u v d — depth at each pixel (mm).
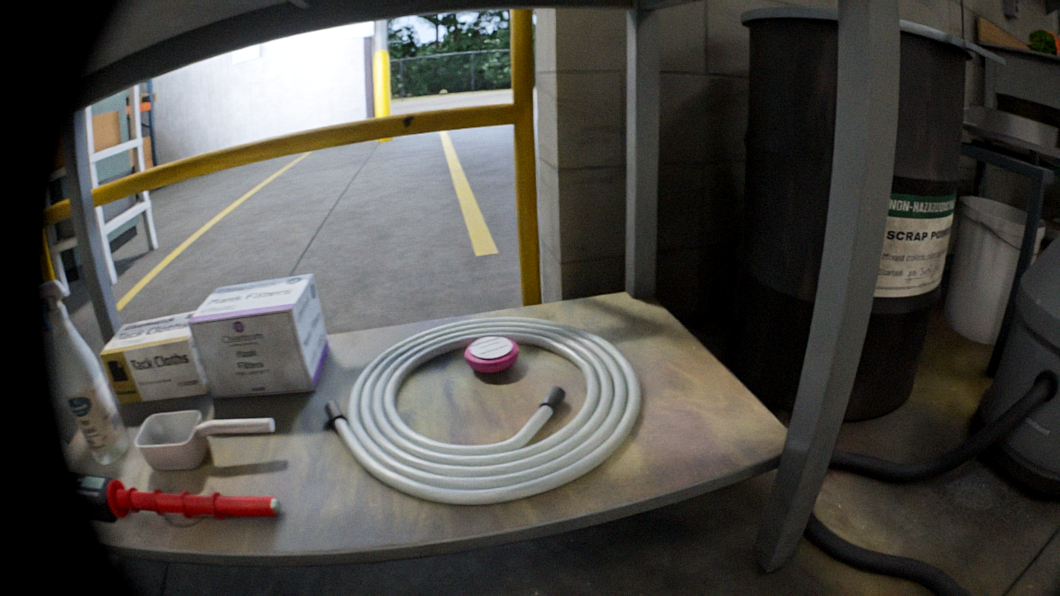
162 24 402
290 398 648
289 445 554
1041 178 781
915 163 703
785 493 551
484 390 696
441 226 2124
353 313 1361
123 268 1797
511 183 2874
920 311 816
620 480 536
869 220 408
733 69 1082
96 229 570
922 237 756
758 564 618
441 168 3440
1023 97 1188
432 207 2431
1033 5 1377
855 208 406
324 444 565
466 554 649
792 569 607
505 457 550
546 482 515
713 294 1295
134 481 417
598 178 1082
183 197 3540
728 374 728
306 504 466
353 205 2567
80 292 1501
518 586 603
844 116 396
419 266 1694
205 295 1475
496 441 597
